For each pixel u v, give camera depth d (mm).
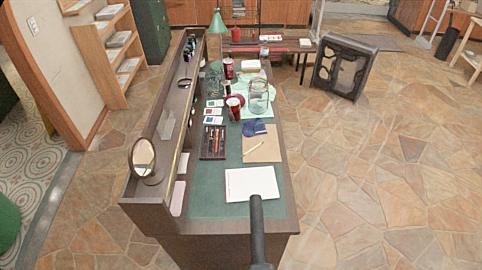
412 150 2095
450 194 1769
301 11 3684
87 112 2107
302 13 3708
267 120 1211
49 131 2175
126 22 2544
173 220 744
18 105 2559
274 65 3039
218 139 1112
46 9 1520
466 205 1693
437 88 2801
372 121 2358
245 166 1012
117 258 1456
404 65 3160
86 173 1912
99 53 1993
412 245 1508
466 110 2512
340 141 2170
